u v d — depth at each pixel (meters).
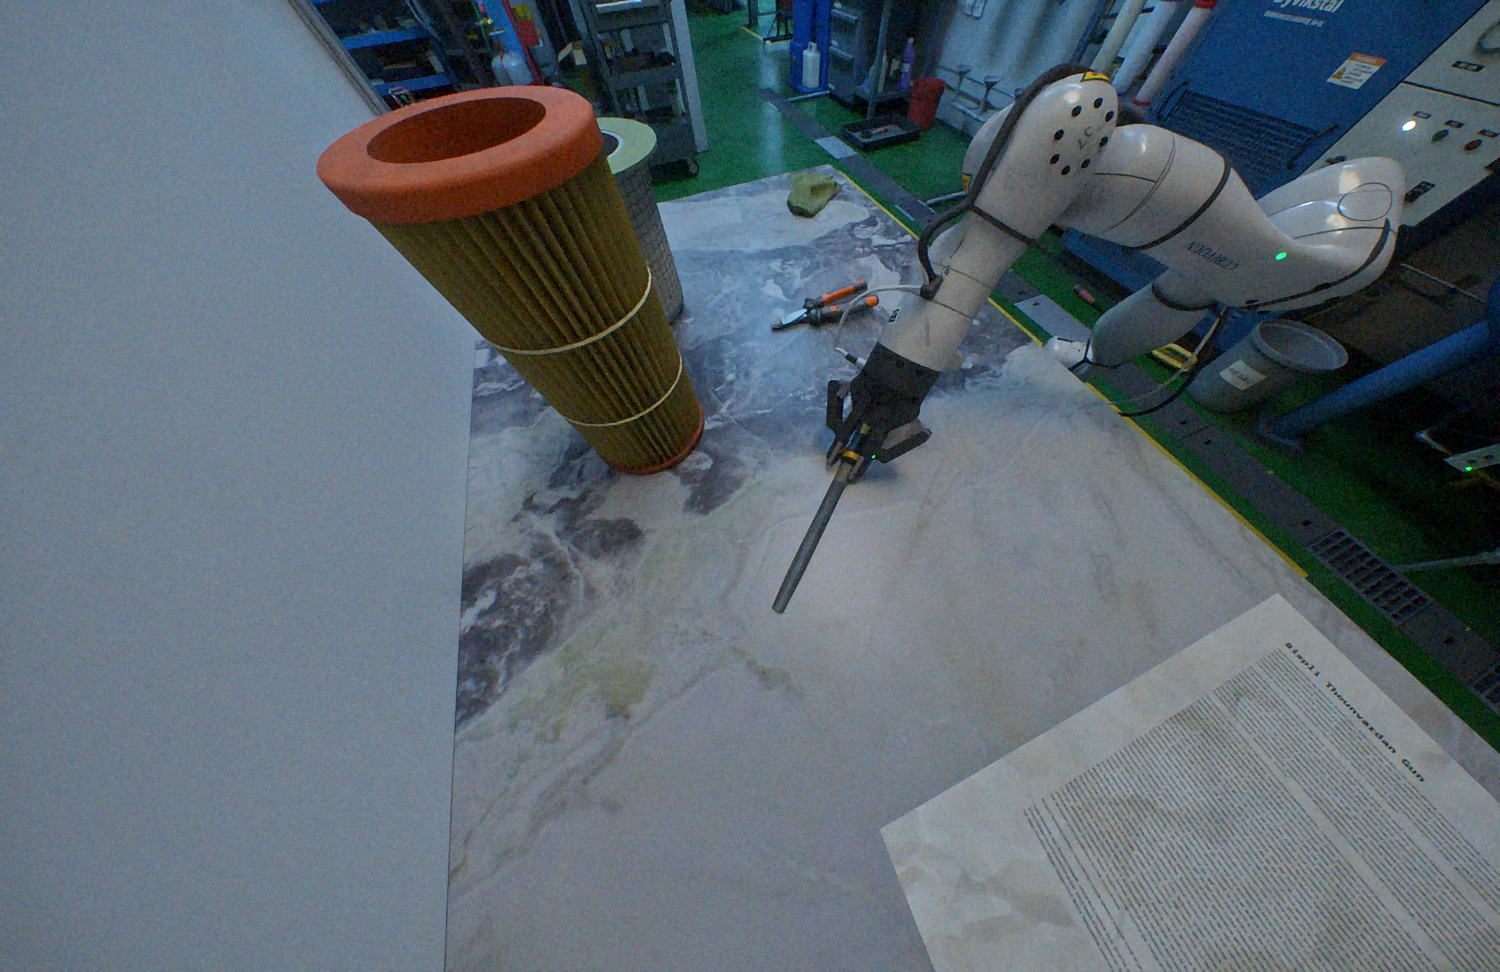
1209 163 0.246
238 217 0.298
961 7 2.427
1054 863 0.264
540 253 0.212
